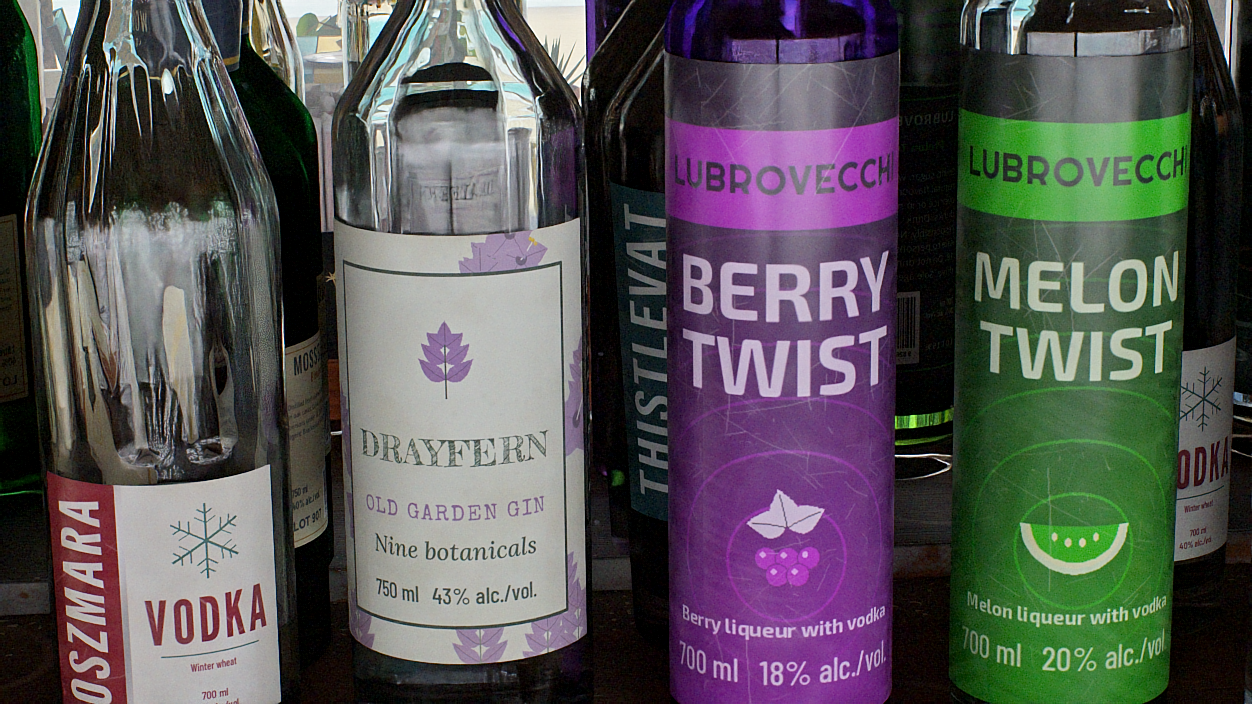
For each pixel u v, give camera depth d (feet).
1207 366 3.024
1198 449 3.043
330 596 3.245
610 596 3.266
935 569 3.311
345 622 3.187
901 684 2.972
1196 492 3.055
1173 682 2.967
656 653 3.075
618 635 3.134
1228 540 3.338
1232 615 3.173
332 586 3.242
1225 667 3.009
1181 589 3.265
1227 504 3.120
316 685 2.989
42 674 3.030
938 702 2.919
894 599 3.243
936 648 3.079
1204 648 3.068
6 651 3.103
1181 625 3.142
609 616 3.197
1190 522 3.060
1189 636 3.107
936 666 3.024
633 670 3.023
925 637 3.115
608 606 3.231
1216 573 3.320
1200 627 3.135
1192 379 3.016
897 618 3.178
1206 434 3.046
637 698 2.941
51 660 3.073
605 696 2.948
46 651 3.101
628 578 3.276
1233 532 3.340
